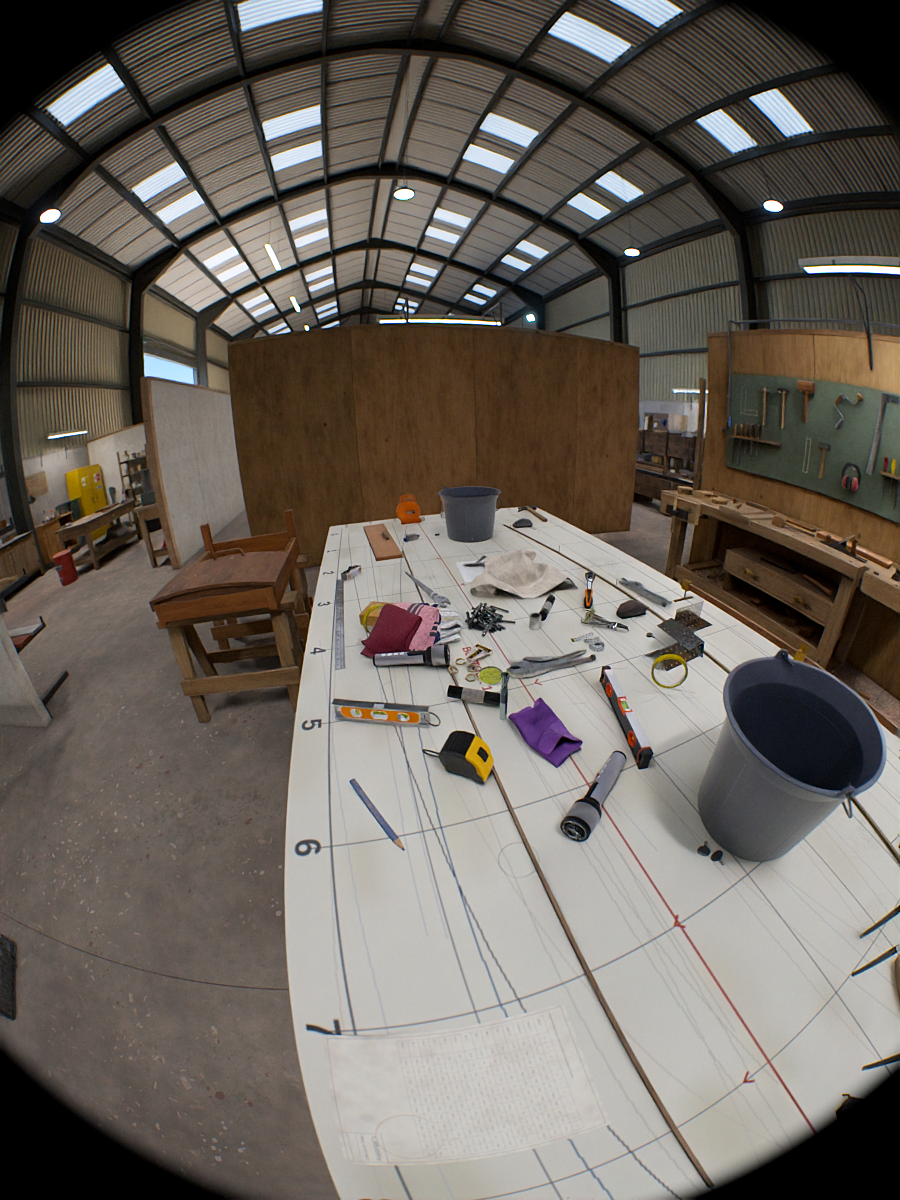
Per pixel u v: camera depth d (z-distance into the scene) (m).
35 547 4.136
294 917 0.380
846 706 0.406
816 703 0.466
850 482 1.640
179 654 1.658
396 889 0.440
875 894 0.213
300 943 0.344
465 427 3.716
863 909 0.206
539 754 0.677
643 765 0.615
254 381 2.965
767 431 2.330
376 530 2.038
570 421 3.970
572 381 3.781
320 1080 0.157
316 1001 0.267
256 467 3.304
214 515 5.387
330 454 3.469
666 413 10.655
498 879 0.454
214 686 1.722
